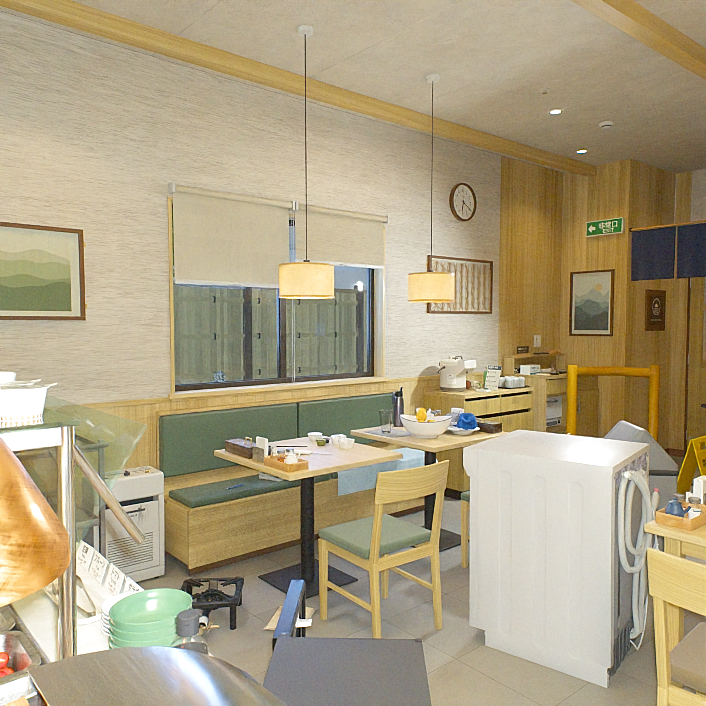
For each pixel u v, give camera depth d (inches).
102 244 141.36
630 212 240.83
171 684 13.91
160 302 150.46
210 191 155.32
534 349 251.66
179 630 34.94
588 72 156.88
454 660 106.28
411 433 154.00
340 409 183.38
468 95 171.57
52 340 135.42
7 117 128.72
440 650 109.42
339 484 164.65
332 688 59.95
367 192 191.47
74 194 137.25
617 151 228.79
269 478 155.89
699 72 149.06
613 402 246.64
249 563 148.34
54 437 32.73
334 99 164.42
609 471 97.11
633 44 141.76
